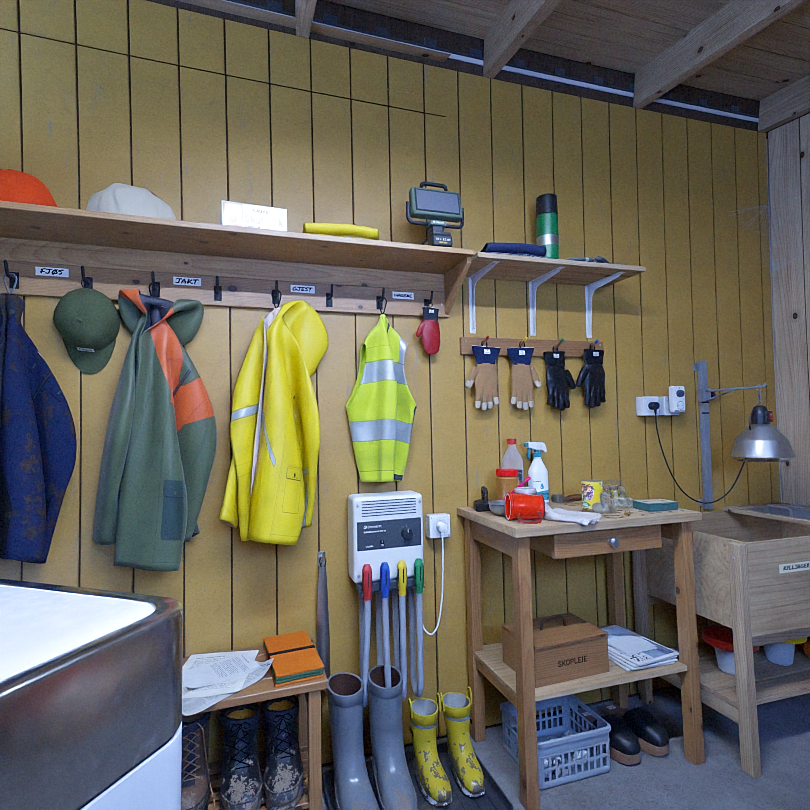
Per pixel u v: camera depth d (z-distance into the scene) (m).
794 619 1.824
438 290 2.007
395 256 1.794
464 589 2.011
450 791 1.615
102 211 1.455
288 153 1.865
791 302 2.508
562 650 1.711
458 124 2.091
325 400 1.870
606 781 1.719
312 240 1.625
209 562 1.725
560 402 2.113
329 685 1.706
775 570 1.807
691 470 2.392
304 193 1.877
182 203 1.750
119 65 1.704
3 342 1.505
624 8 1.959
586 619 2.180
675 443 2.369
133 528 1.542
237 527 1.757
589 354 2.167
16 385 1.484
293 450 1.673
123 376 1.548
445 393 2.020
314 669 1.510
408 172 2.009
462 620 2.003
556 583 2.142
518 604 1.617
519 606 1.612
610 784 1.705
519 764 1.627
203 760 1.522
